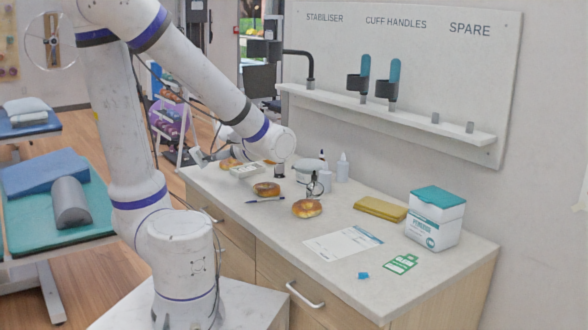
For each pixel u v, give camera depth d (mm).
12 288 2195
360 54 1539
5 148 4734
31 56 5992
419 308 1029
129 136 1028
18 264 1755
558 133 1041
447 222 1166
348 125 1682
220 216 1555
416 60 1349
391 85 1315
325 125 1791
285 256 1199
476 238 1268
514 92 1123
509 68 1104
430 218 1184
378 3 1427
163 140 5075
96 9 800
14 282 2196
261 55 1609
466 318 1242
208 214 1640
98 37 912
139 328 1067
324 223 1343
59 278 2439
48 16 5957
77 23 899
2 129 3506
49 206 2125
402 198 1524
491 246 1221
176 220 1046
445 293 1093
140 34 853
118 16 811
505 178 1190
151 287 1242
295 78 1867
